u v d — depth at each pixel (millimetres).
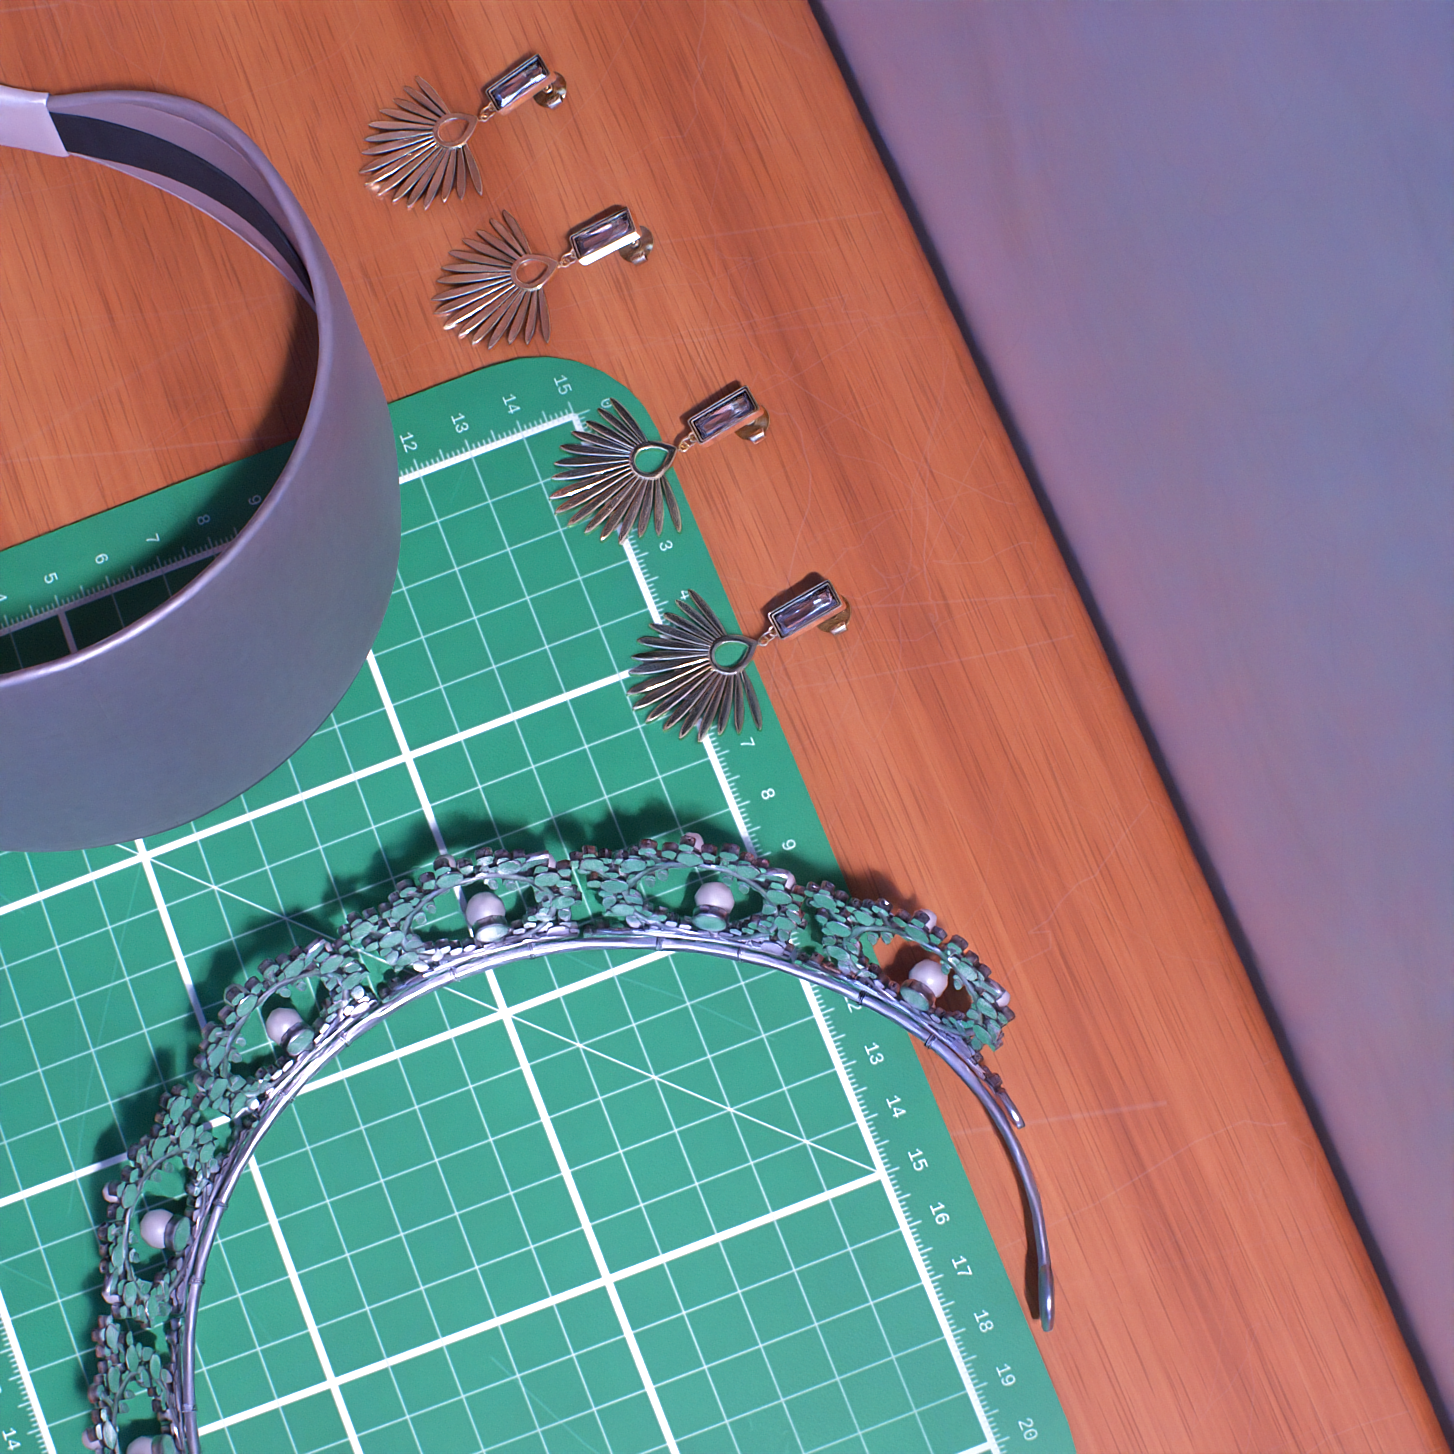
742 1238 566
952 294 625
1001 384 612
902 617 600
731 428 601
